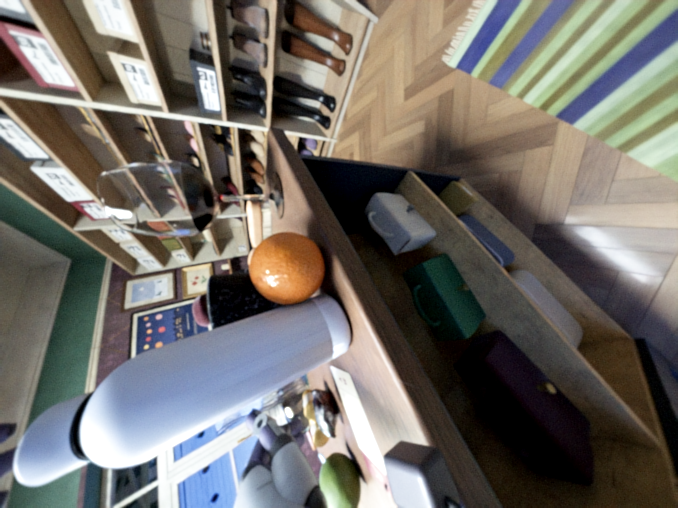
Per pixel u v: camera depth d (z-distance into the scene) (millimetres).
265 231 399
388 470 70
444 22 689
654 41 355
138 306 1651
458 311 355
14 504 893
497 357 314
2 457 93
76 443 82
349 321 168
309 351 140
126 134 1103
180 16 827
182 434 97
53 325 1364
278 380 128
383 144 1110
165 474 1236
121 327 1527
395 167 480
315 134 1427
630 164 416
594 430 276
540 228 588
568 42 452
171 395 95
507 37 548
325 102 1320
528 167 583
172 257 2001
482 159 693
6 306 1197
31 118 744
